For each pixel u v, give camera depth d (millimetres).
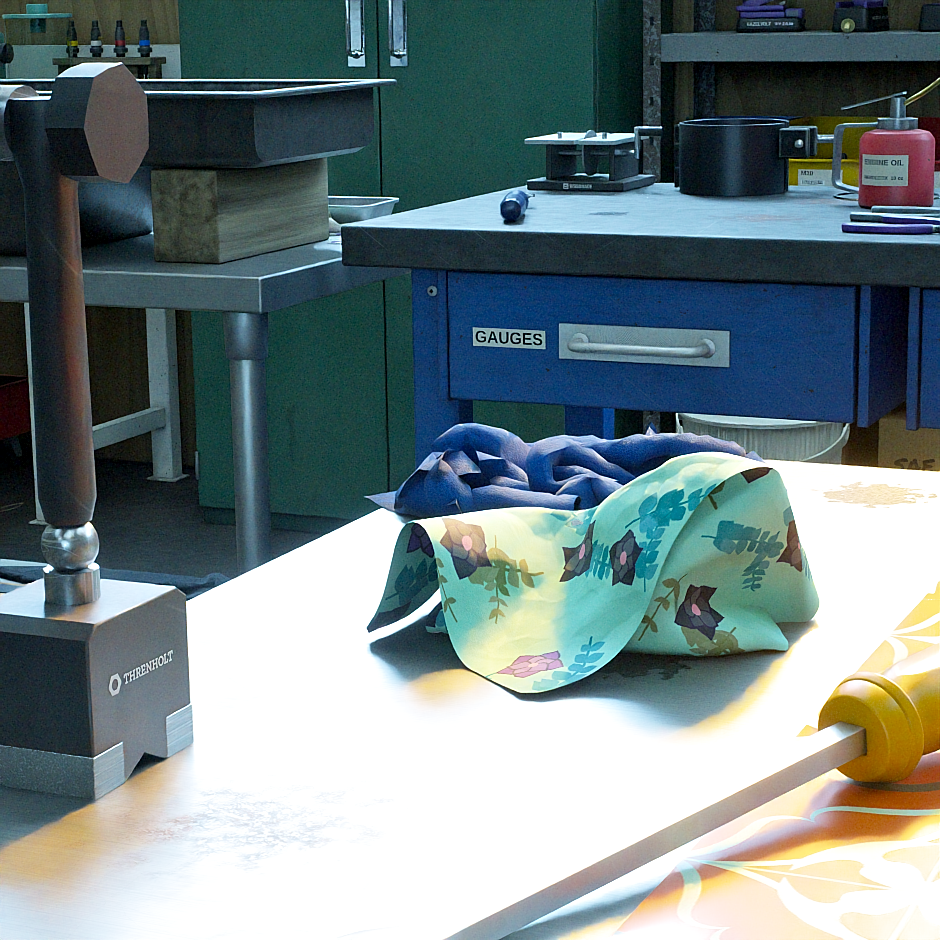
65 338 712
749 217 2475
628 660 851
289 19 4521
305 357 4659
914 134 2520
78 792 715
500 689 819
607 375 2407
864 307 2284
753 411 2348
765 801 670
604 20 4314
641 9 4496
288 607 933
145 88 2970
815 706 794
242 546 2636
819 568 981
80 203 2779
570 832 679
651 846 636
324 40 4499
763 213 2519
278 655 866
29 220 706
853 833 671
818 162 4295
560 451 1069
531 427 4482
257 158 2590
